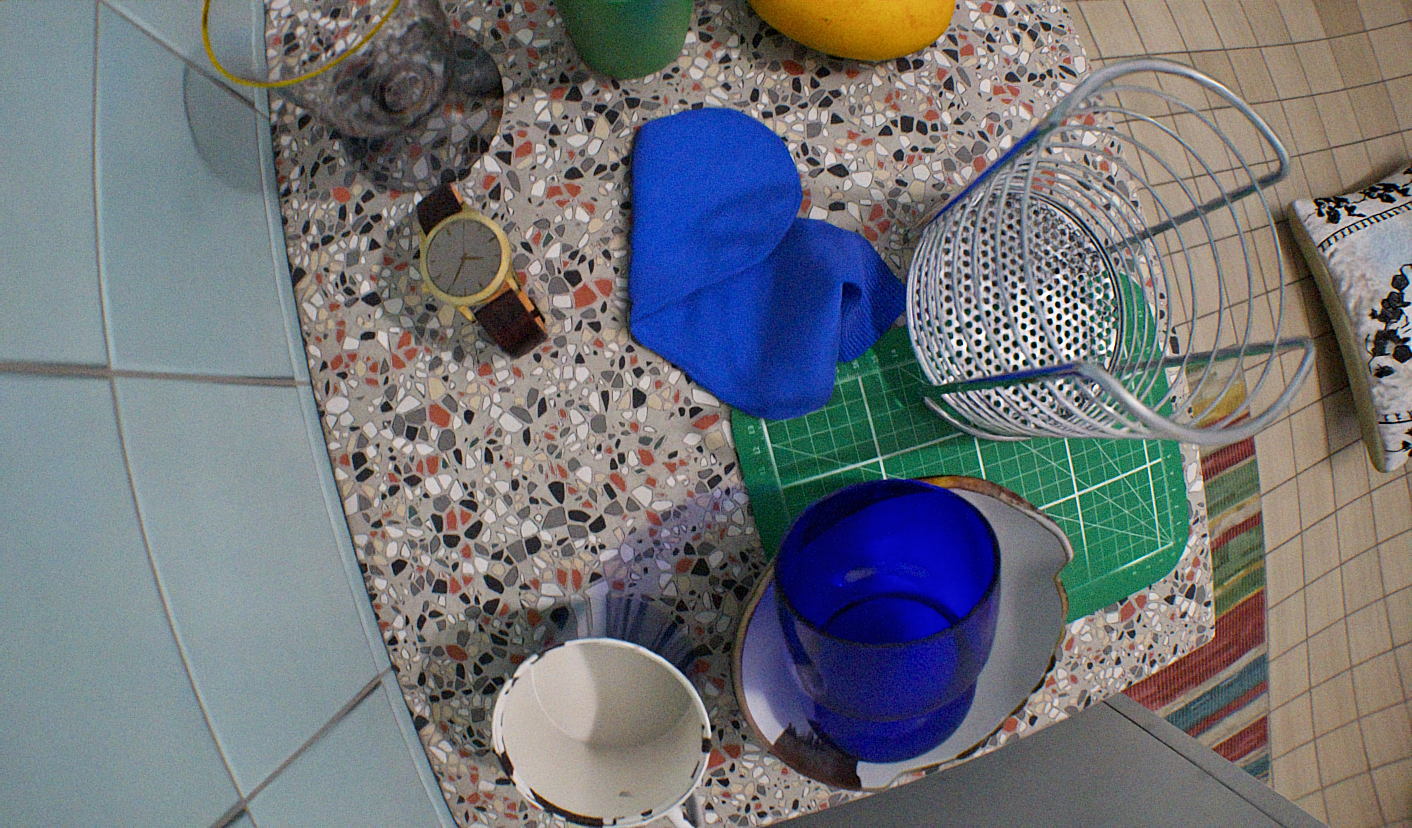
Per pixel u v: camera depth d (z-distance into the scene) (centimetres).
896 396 37.4
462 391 37.6
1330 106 99.9
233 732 21.8
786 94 38.2
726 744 37.1
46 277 18.0
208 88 31.2
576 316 37.8
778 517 37.2
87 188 20.7
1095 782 39.5
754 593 31.5
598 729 36.8
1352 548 97.1
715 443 37.6
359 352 37.7
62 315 18.6
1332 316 91.9
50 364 17.8
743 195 37.6
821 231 36.1
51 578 15.5
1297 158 99.5
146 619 19.4
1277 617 96.7
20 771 12.7
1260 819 28.7
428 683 37.1
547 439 37.6
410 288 37.8
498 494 37.5
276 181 38.4
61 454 17.4
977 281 26.6
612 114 38.1
